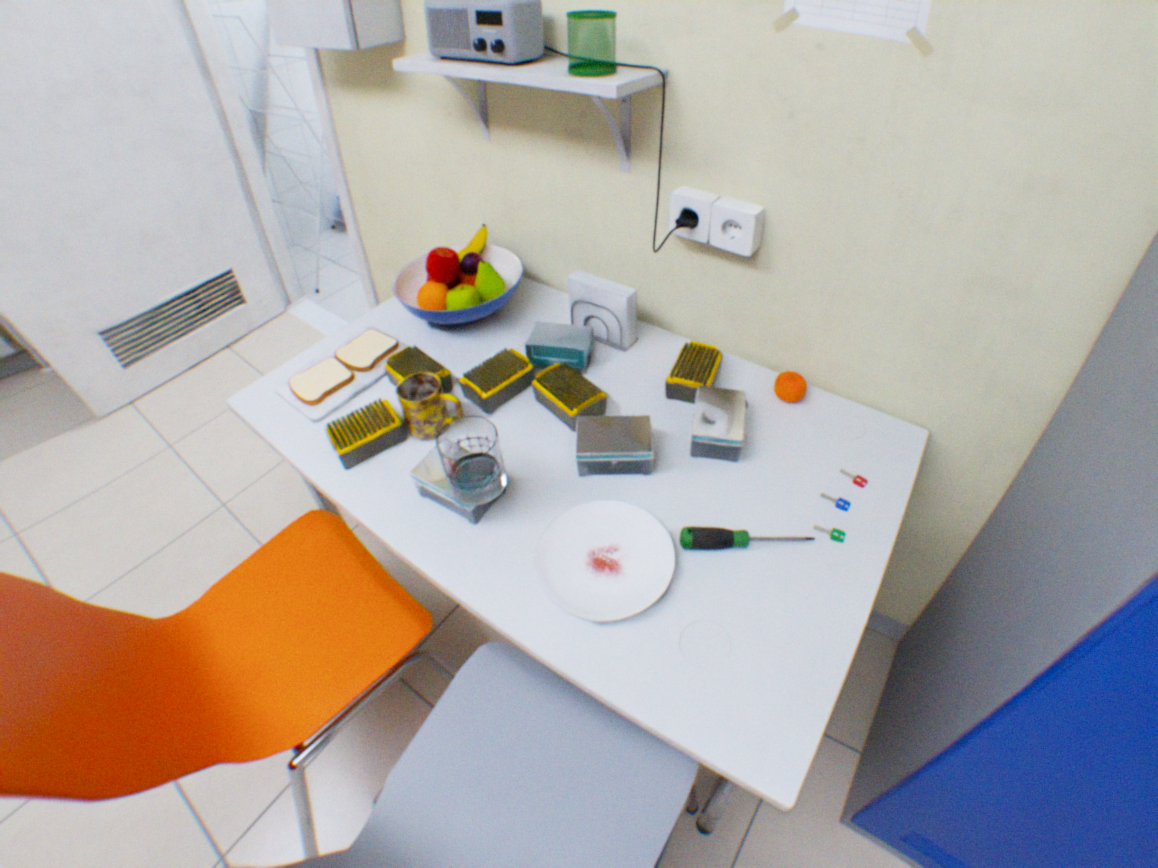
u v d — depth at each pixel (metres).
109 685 0.708
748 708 0.637
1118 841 0.593
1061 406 0.845
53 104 1.553
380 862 0.657
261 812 1.033
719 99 0.930
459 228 1.479
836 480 0.931
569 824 0.728
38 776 0.535
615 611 0.726
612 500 0.865
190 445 1.836
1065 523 0.643
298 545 1.070
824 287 1.012
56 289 1.686
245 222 2.211
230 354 2.263
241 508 1.643
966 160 0.773
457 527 0.834
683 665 0.681
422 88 1.283
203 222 2.048
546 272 1.384
